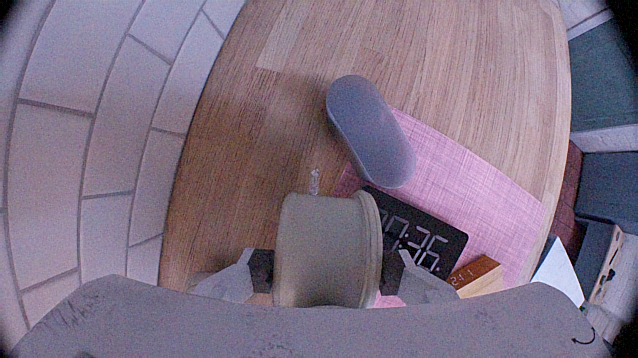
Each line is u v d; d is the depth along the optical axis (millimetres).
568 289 367
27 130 73
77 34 84
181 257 302
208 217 294
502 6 236
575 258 1083
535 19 229
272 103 278
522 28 236
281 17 268
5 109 51
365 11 260
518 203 260
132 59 147
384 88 267
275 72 275
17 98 58
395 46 261
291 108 277
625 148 559
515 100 251
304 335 54
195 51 227
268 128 280
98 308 51
